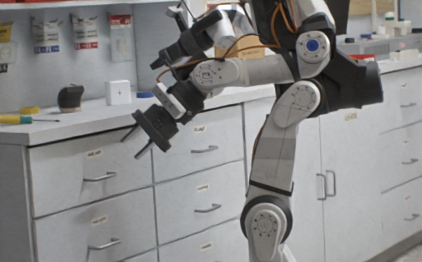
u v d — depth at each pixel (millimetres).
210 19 2904
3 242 2605
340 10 2488
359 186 4045
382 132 4248
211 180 3186
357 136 4015
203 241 3161
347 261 3979
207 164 3165
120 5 3473
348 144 3952
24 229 2550
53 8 3201
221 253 3247
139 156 2341
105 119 2725
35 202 2541
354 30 4949
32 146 2995
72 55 3281
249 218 2598
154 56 3497
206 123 3153
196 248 3130
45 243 2576
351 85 2545
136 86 3560
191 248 3108
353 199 4004
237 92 3279
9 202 2569
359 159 4037
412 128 4477
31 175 2527
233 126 3280
